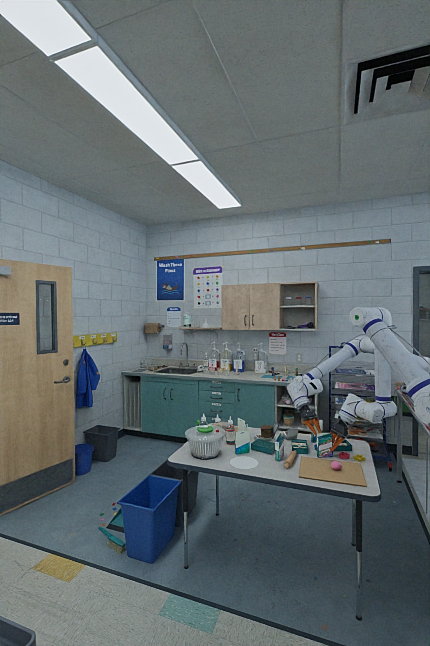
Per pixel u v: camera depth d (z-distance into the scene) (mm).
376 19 1444
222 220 4333
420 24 1471
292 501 2746
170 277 4624
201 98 1963
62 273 2961
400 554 2134
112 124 2223
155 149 2468
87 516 2563
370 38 1544
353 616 1700
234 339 4314
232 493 2876
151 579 1947
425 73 1773
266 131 2323
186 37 1531
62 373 2967
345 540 2269
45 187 3124
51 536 2334
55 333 2907
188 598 1813
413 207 3557
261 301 3870
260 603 1780
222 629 1635
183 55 1637
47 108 2046
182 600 1803
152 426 4071
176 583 1917
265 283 3848
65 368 2990
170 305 4638
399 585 1891
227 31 1500
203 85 1852
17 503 2662
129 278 4385
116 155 2655
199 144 2494
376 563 2059
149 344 4775
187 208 3992
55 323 2907
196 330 4505
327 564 2053
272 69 1735
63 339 2973
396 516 2533
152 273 4729
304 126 2265
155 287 4717
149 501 2415
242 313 3956
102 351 3882
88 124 2221
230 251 4295
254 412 3604
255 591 1857
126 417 4261
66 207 3366
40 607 1766
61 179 3115
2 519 2533
